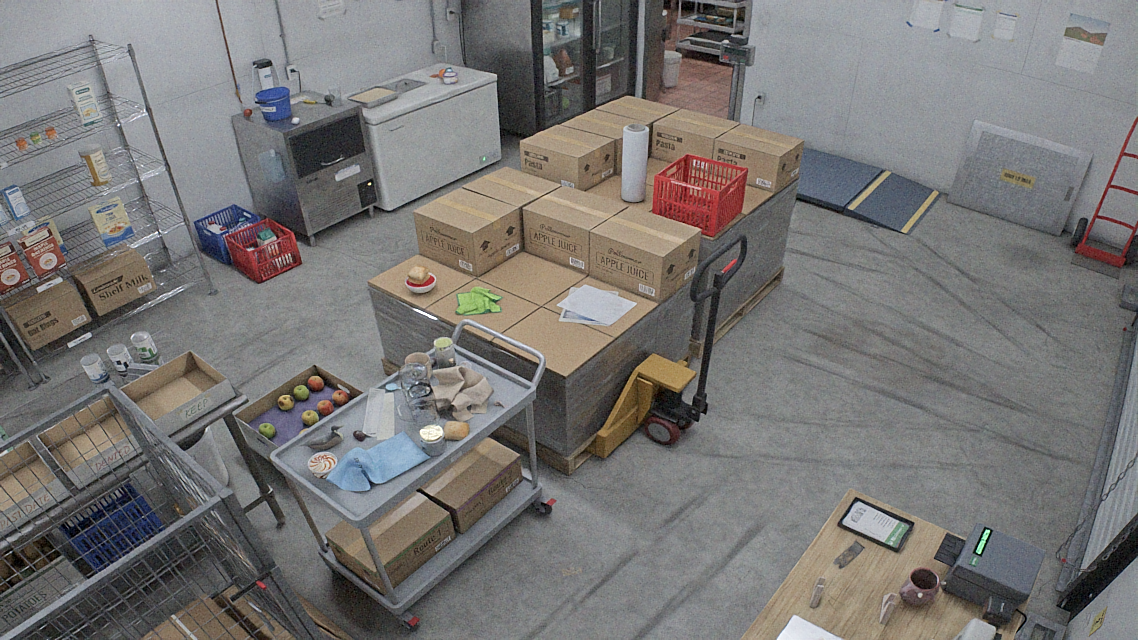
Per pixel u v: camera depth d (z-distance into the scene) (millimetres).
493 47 5987
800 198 5634
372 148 5097
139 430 2149
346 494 2294
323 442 2439
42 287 3650
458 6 5975
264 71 4777
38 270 3673
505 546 3033
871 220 5294
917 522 2266
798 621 1923
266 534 3054
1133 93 4428
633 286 3425
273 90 4677
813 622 1982
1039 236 5180
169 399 2563
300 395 3541
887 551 2178
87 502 2321
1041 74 4776
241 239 4803
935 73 5272
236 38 4585
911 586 1967
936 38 5117
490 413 2611
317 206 4906
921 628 1938
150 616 2667
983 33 4879
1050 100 4834
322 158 4766
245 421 3420
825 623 1977
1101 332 4186
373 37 5460
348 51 5341
